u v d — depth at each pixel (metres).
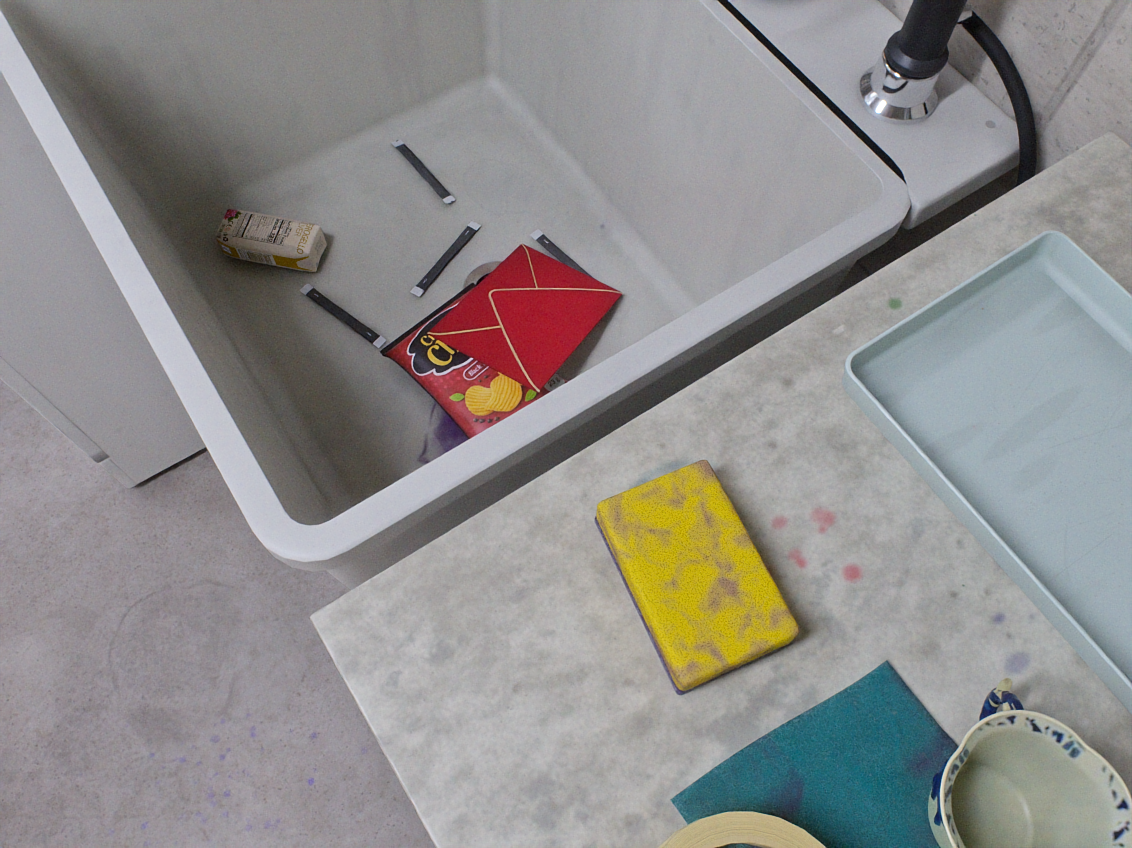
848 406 0.523
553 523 0.491
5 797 1.269
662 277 0.974
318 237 0.964
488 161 1.049
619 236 1.001
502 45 1.046
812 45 0.699
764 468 0.506
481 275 0.985
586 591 0.475
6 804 1.265
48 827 1.254
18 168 0.911
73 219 0.995
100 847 1.244
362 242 0.999
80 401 1.224
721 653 0.435
